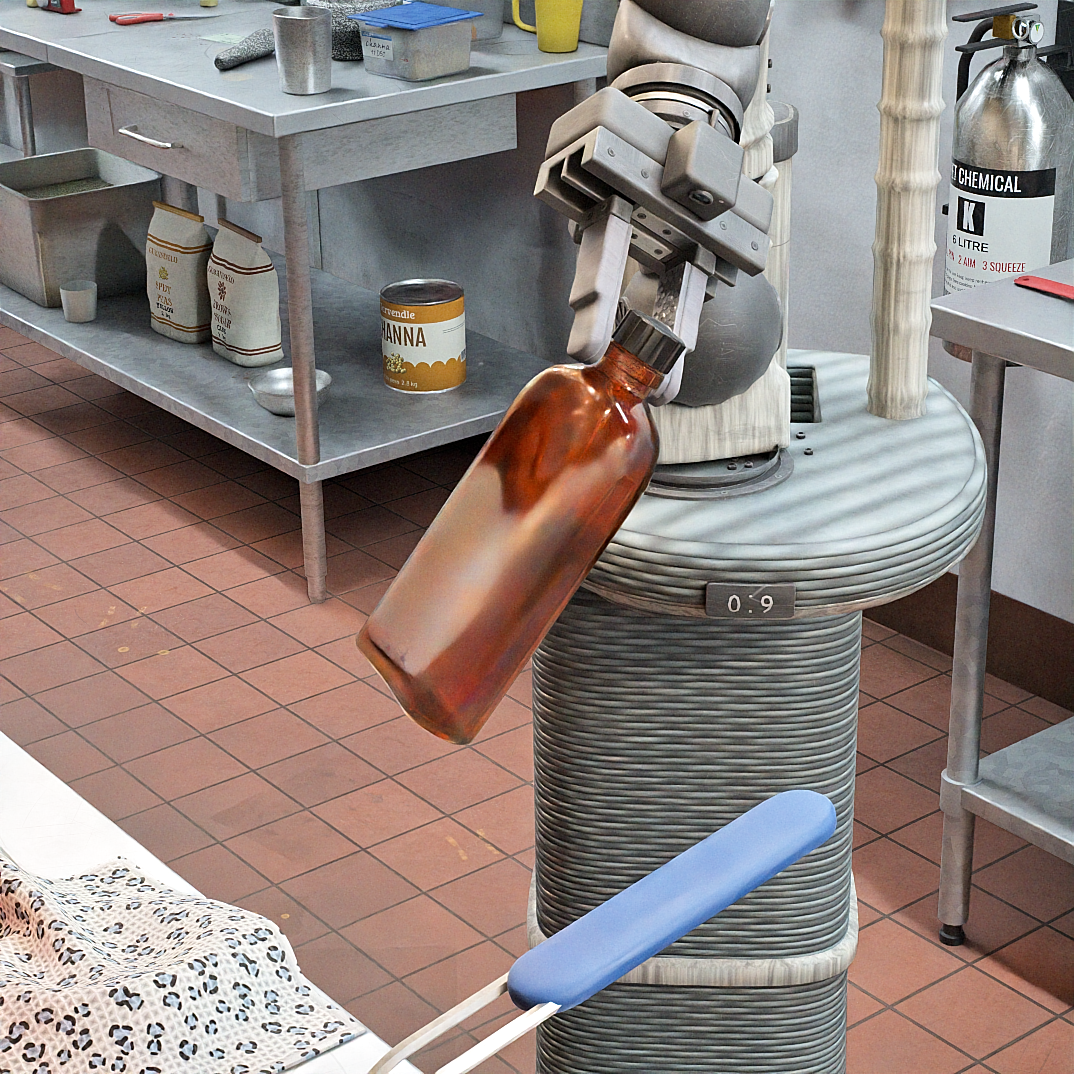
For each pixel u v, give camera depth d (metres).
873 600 1.596
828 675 1.831
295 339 3.958
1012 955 3.105
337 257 5.150
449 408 4.297
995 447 2.841
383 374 4.425
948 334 2.773
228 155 3.917
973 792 3.007
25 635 4.058
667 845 1.889
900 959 3.100
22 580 4.273
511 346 4.619
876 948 3.125
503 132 4.224
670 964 1.927
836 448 1.722
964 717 2.986
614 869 1.903
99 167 5.181
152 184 4.921
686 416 1.670
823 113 3.834
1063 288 2.802
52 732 3.727
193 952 1.455
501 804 3.494
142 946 1.510
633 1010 1.952
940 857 3.336
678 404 1.668
